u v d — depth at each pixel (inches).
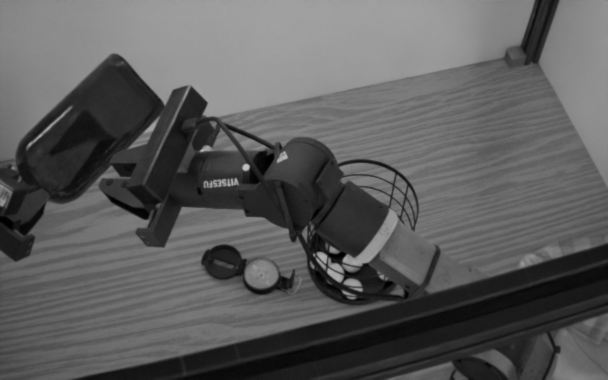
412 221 54.39
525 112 59.89
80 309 50.18
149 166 31.37
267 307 50.59
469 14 58.05
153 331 49.46
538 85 61.42
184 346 48.93
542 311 17.12
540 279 17.58
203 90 56.63
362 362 16.44
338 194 31.52
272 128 58.75
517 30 60.95
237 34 53.36
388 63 59.80
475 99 60.55
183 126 32.81
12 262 51.97
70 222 53.88
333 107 59.94
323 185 31.00
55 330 49.28
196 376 16.41
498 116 59.65
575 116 58.67
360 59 58.61
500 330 16.93
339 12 54.35
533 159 57.43
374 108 59.93
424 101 60.38
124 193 34.50
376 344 16.70
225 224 54.06
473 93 60.88
